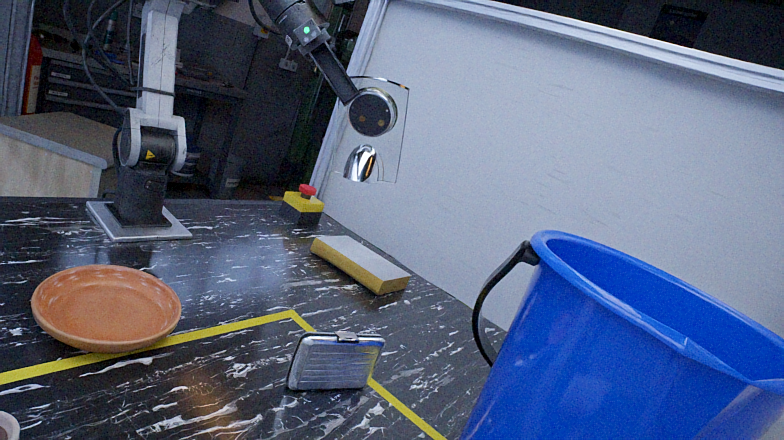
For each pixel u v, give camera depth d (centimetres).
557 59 78.5
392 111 54.2
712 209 64.1
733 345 41.9
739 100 61.7
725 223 63.1
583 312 33.4
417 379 59.8
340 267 83.5
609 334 31.5
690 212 66.0
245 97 287.1
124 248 63.4
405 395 55.6
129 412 37.9
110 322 46.4
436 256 94.0
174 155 70.4
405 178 99.1
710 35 450.2
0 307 43.1
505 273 44.2
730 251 62.8
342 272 84.1
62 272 48.2
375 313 73.6
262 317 60.7
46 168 148.4
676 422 29.0
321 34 46.8
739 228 62.0
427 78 95.1
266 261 77.1
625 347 30.7
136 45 271.2
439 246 93.6
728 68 60.2
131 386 40.7
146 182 67.5
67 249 57.4
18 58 158.4
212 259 70.6
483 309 87.8
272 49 349.4
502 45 84.6
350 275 82.4
